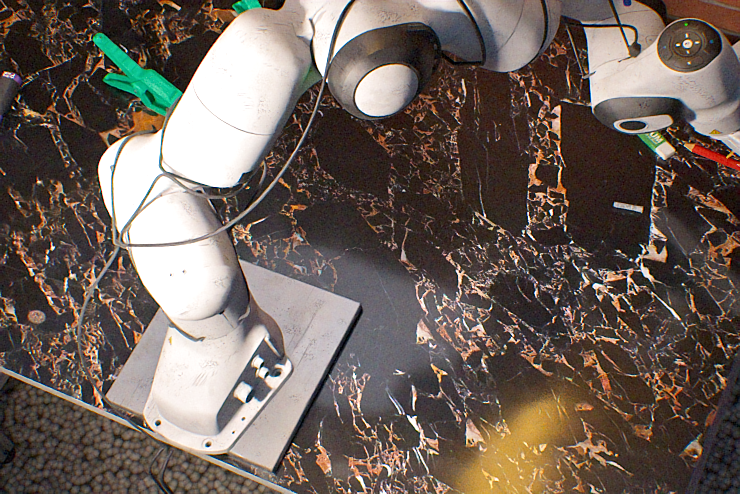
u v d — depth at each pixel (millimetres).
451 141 1878
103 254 1854
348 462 1632
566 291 1721
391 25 1246
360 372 1698
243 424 1655
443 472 1608
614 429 1608
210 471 2537
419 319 1728
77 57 2065
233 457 1657
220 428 1644
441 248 1783
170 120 1351
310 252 1808
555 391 1646
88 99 2014
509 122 1882
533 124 1874
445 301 1737
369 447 1639
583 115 1871
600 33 1514
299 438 1659
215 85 1280
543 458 1600
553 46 1946
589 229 1767
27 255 1871
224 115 1287
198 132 1308
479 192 1824
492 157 1853
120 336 1776
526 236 1775
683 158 1808
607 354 1664
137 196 1401
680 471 1568
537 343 1686
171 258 1357
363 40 1231
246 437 1655
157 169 1378
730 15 2047
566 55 1934
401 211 1824
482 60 1325
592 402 1631
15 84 2018
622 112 1482
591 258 1743
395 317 1735
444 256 1775
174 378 1619
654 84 1451
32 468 2593
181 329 1566
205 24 2066
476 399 1655
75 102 2015
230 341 1591
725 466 2403
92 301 1813
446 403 1657
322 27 1270
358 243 1805
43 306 1820
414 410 1658
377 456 1631
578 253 1749
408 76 1244
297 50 1269
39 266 1857
